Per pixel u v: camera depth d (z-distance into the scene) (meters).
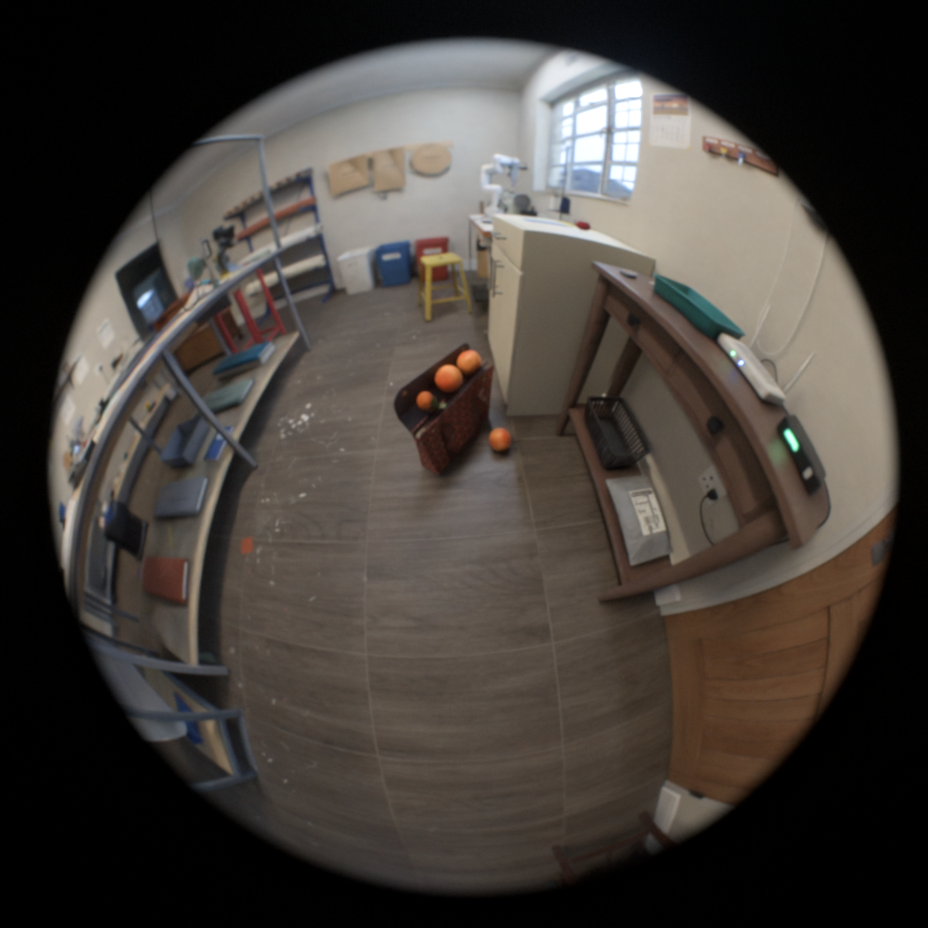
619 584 0.861
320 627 0.766
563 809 0.332
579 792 0.382
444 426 0.975
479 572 0.907
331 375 1.512
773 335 0.271
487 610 0.834
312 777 0.367
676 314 0.414
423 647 0.760
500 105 0.735
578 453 1.181
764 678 0.209
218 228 0.667
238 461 1.159
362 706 0.618
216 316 1.202
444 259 1.538
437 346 1.636
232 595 0.771
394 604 0.838
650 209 0.487
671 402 0.742
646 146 0.265
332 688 0.641
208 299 0.564
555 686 0.675
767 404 0.273
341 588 0.855
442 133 1.075
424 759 0.514
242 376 1.296
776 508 0.204
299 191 1.281
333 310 2.118
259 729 0.443
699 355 0.325
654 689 0.608
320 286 2.430
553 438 1.226
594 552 0.935
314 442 1.219
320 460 1.160
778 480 0.191
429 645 0.764
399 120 0.834
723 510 0.532
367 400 1.369
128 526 0.587
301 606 0.800
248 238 1.465
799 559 0.233
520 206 1.008
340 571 0.890
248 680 0.573
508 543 0.964
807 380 0.203
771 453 0.210
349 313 2.031
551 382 1.126
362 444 1.207
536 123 0.737
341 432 1.250
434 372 0.930
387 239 2.141
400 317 1.901
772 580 0.310
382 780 0.433
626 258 0.616
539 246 0.616
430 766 0.497
